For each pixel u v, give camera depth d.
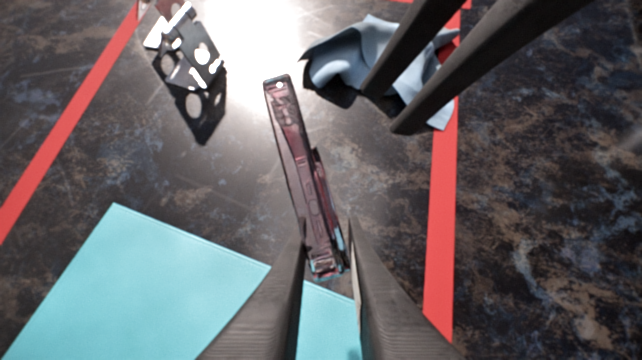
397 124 0.147
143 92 0.473
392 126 0.149
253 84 0.469
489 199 0.377
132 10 0.551
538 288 0.334
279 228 0.375
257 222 0.379
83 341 0.330
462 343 0.316
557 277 0.337
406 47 0.150
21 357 0.327
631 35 0.472
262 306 0.083
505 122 0.420
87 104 0.468
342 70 0.432
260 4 0.541
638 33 0.473
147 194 0.402
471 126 0.420
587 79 0.443
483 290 0.335
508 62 0.462
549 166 0.391
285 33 0.509
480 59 0.127
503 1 0.115
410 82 0.411
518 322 0.321
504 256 0.349
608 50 0.462
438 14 0.143
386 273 0.097
